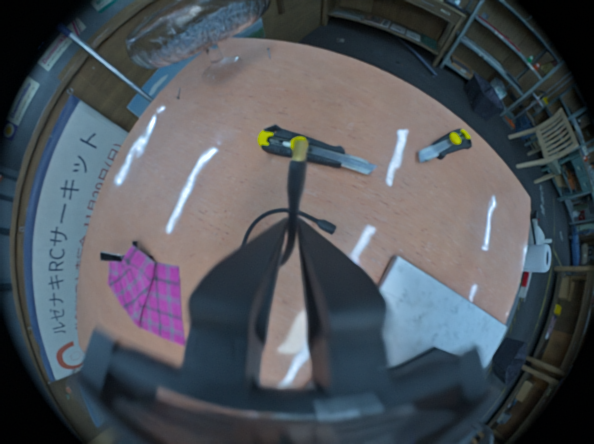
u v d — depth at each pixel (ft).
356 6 3.656
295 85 0.897
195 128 0.895
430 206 0.750
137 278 0.766
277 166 0.820
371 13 3.730
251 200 0.803
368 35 4.138
